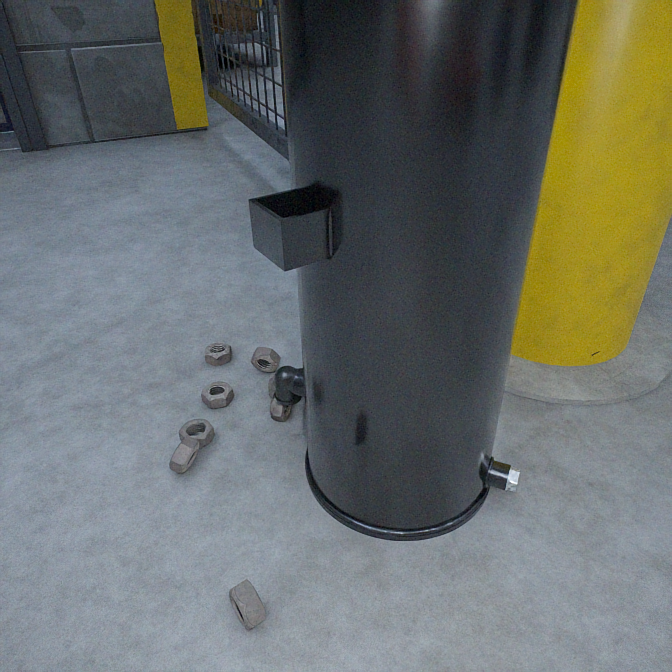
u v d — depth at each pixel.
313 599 0.384
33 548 0.423
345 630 0.367
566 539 0.420
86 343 0.645
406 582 0.393
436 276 0.300
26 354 0.629
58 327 0.674
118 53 1.268
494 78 0.248
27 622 0.376
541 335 0.562
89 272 0.791
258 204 0.305
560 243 0.507
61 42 1.219
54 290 0.750
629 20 0.406
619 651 0.354
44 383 0.586
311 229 0.299
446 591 0.388
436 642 0.359
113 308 0.709
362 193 0.282
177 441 0.512
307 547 0.418
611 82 0.429
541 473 0.473
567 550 0.412
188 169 1.166
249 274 0.778
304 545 0.419
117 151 1.281
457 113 0.253
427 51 0.240
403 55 0.242
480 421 0.379
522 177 0.286
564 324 0.548
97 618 0.377
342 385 0.361
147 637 0.366
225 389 0.552
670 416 0.528
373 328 0.324
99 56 1.257
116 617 0.377
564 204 0.488
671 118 0.442
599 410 0.536
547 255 0.519
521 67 0.251
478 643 0.358
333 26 0.249
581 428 0.516
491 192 0.280
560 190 0.485
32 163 1.215
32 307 0.714
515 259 0.317
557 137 0.466
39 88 1.244
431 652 0.354
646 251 0.515
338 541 0.422
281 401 0.487
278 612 0.377
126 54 1.275
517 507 0.445
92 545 0.423
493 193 0.281
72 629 0.371
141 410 0.548
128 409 0.550
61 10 1.191
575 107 0.448
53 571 0.406
